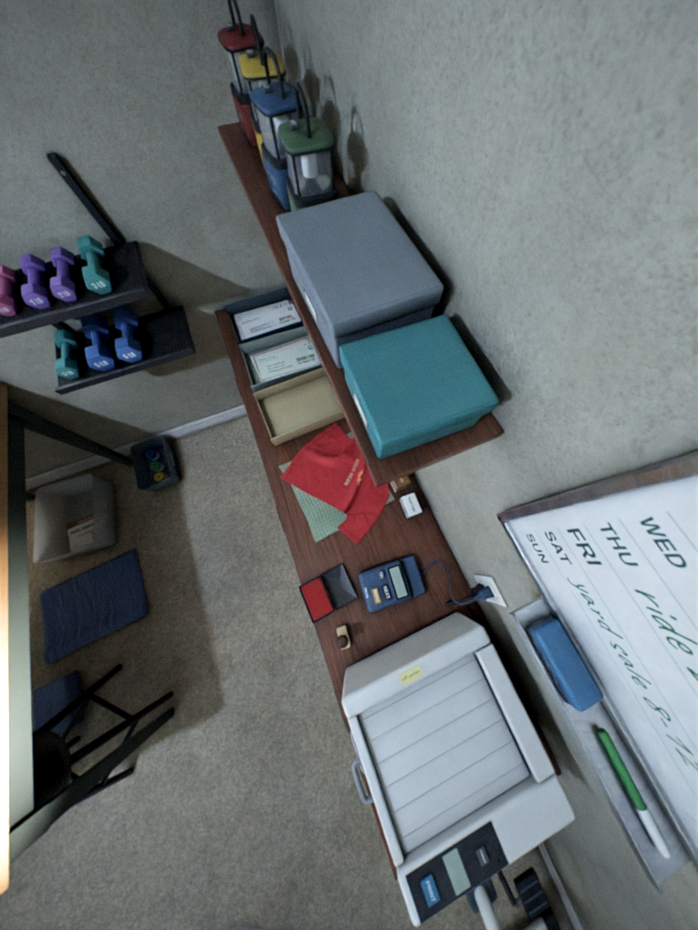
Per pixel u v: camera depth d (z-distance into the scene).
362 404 0.364
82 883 1.164
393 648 0.753
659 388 0.229
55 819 0.815
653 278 0.208
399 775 0.577
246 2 0.616
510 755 0.591
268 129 0.566
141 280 0.818
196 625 1.482
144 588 1.536
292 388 1.068
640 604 0.307
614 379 0.258
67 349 0.978
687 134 0.169
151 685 1.392
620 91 0.189
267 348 1.129
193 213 0.892
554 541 0.401
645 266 0.209
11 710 0.823
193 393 1.568
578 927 1.102
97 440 1.593
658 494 0.249
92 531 1.591
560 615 0.448
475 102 0.285
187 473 1.759
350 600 0.830
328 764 1.302
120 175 0.763
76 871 1.176
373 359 0.378
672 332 0.209
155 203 0.838
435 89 0.323
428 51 0.313
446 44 0.291
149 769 1.287
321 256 0.408
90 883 1.165
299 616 1.503
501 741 0.598
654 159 0.186
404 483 0.891
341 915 1.145
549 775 0.562
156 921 1.132
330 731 1.343
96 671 1.408
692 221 0.180
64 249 0.799
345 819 1.241
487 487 0.540
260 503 1.702
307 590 0.827
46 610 1.488
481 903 0.885
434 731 0.602
